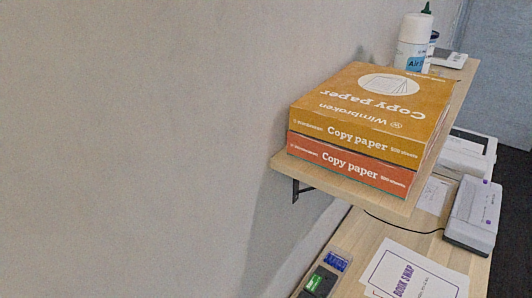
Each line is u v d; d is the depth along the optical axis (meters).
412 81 0.594
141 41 0.287
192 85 0.354
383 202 0.459
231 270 0.574
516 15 2.513
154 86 0.314
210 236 0.482
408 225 1.123
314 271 0.938
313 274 0.929
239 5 0.376
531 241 2.004
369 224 1.126
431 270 0.965
